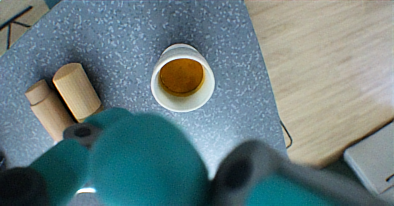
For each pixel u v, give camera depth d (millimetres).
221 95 297
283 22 1145
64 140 81
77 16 210
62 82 212
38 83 229
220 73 278
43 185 56
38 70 236
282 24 1151
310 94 1469
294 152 1813
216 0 224
